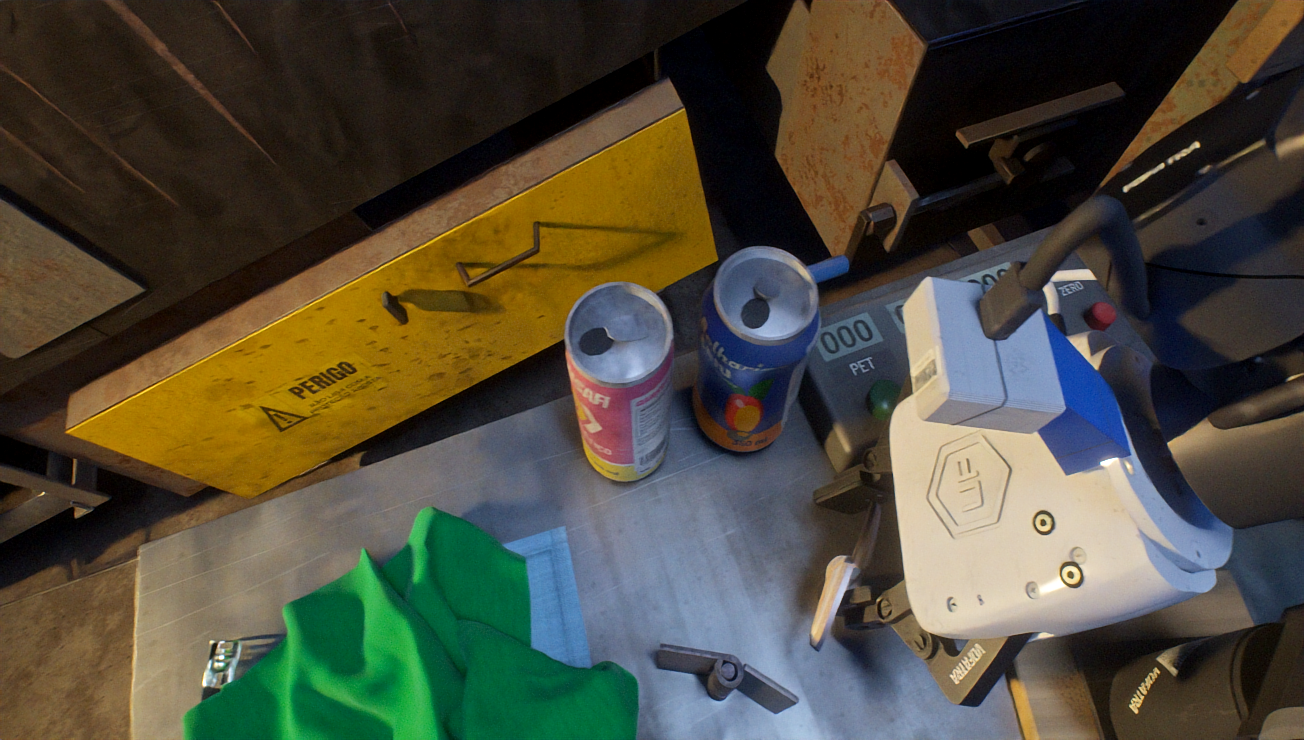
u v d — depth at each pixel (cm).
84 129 59.6
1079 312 43.2
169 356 84.6
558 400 43.7
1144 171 19.7
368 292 84.3
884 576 38.4
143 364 85.1
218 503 129.6
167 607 37.3
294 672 33.7
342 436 106.7
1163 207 16.9
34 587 121.8
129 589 121.8
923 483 28.4
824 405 40.1
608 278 100.4
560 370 144.4
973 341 17.5
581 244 92.1
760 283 33.0
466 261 86.4
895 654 36.4
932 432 28.7
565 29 69.3
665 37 74.5
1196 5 69.5
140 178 64.9
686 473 41.3
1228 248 16.6
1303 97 15.6
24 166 60.1
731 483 41.0
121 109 59.4
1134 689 32.3
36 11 51.7
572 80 74.4
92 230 67.2
